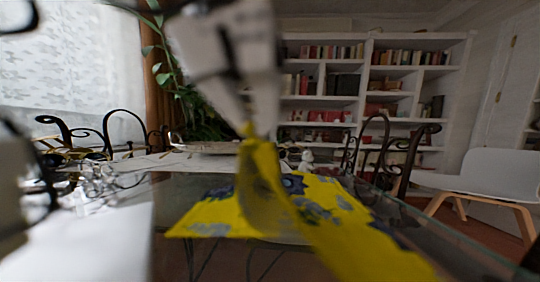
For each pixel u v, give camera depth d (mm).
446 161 1265
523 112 877
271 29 65
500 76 978
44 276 76
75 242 99
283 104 1539
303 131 1675
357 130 1291
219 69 79
